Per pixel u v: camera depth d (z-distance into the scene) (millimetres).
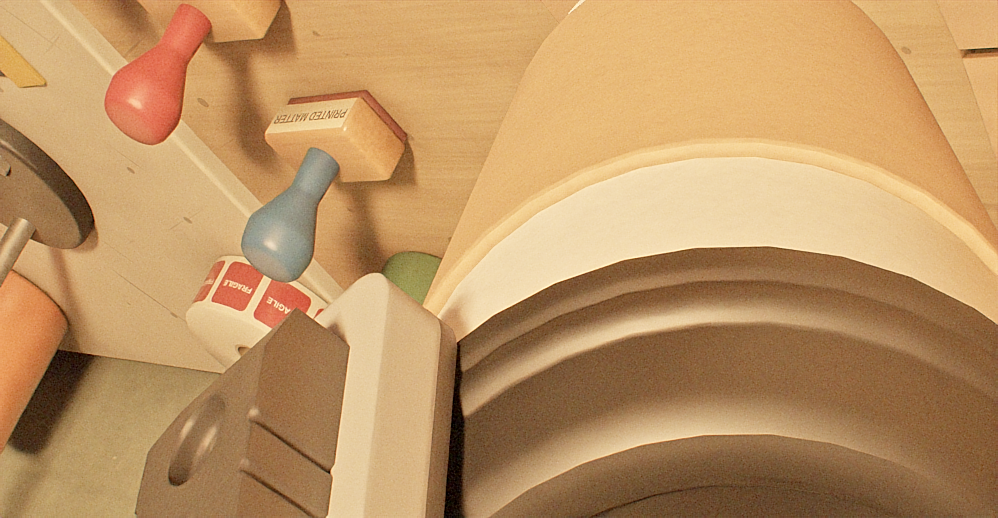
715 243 136
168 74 730
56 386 1357
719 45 174
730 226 139
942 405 127
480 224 161
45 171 1028
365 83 778
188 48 742
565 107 173
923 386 127
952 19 546
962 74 578
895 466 124
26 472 1314
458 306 152
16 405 1226
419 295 872
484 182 175
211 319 1008
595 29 192
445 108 761
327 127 780
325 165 792
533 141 170
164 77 728
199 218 993
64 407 1333
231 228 982
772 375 125
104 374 1325
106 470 1252
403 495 123
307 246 777
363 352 131
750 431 124
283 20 768
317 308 997
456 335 144
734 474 125
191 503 123
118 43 866
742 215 141
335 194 882
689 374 126
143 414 1263
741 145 151
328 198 890
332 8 740
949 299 132
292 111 809
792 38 178
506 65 710
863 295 130
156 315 1162
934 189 155
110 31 859
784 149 151
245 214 958
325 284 994
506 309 136
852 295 130
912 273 137
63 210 1049
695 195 145
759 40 176
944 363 129
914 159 159
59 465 1292
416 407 129
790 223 140
